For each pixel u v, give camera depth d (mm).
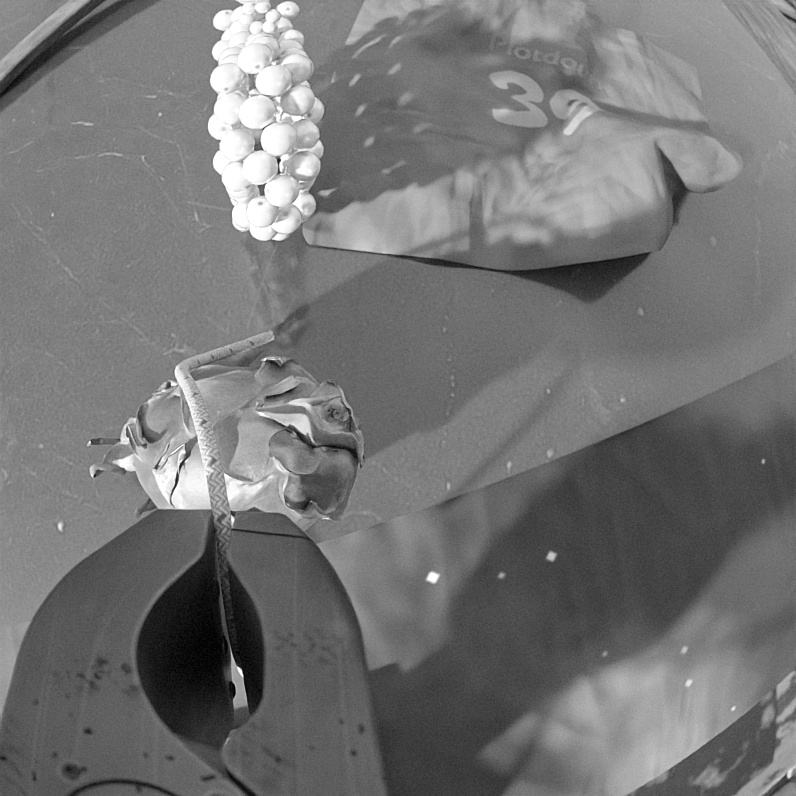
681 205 334
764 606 293
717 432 308
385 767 251
